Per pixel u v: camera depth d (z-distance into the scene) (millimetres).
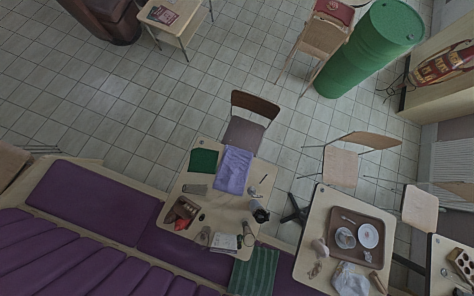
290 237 1588
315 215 950
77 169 1135
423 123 2041
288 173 1742
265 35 2167
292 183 1721
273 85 1991
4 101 1609
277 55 2108
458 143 1617
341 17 1349
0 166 1027
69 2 1343
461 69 1426
